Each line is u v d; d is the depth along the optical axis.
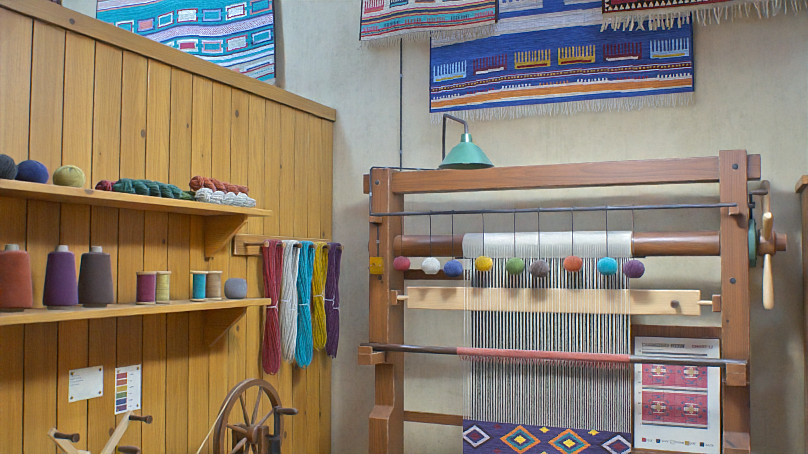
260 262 3.074
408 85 3.495
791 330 2.821
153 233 2.516
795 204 2.834
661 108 3.045
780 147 2.863
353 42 3.619
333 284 3.447
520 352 2.854
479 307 2.982
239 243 2.918
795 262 2.826
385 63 3.547
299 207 3.352
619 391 2.889
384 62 3.549
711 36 2.979
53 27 2.152
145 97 2.490
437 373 3.378
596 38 3.132
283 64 3.772
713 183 2.954
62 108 2.187
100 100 2.312
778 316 2.841
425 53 3.468
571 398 2.961
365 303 3.534
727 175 2.620
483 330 2.984
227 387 2.869
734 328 2.590
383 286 3.125
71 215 2.204
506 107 3.304
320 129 3.530
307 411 3.382
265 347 3.014
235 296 2.717
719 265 2.933
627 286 2.776
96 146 2.296
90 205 2.277
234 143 2.929
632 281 3.061
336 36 3.658
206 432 2.744
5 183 1.775
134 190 2.201
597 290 2.804
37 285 2.091
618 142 3.107
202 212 2.592
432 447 3.372
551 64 3.206
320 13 3.700
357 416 3.525
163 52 2.550
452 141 3.397
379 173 3.155
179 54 2.623
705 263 2.954
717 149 2.954
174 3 3.970
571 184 2.867
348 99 3.617
